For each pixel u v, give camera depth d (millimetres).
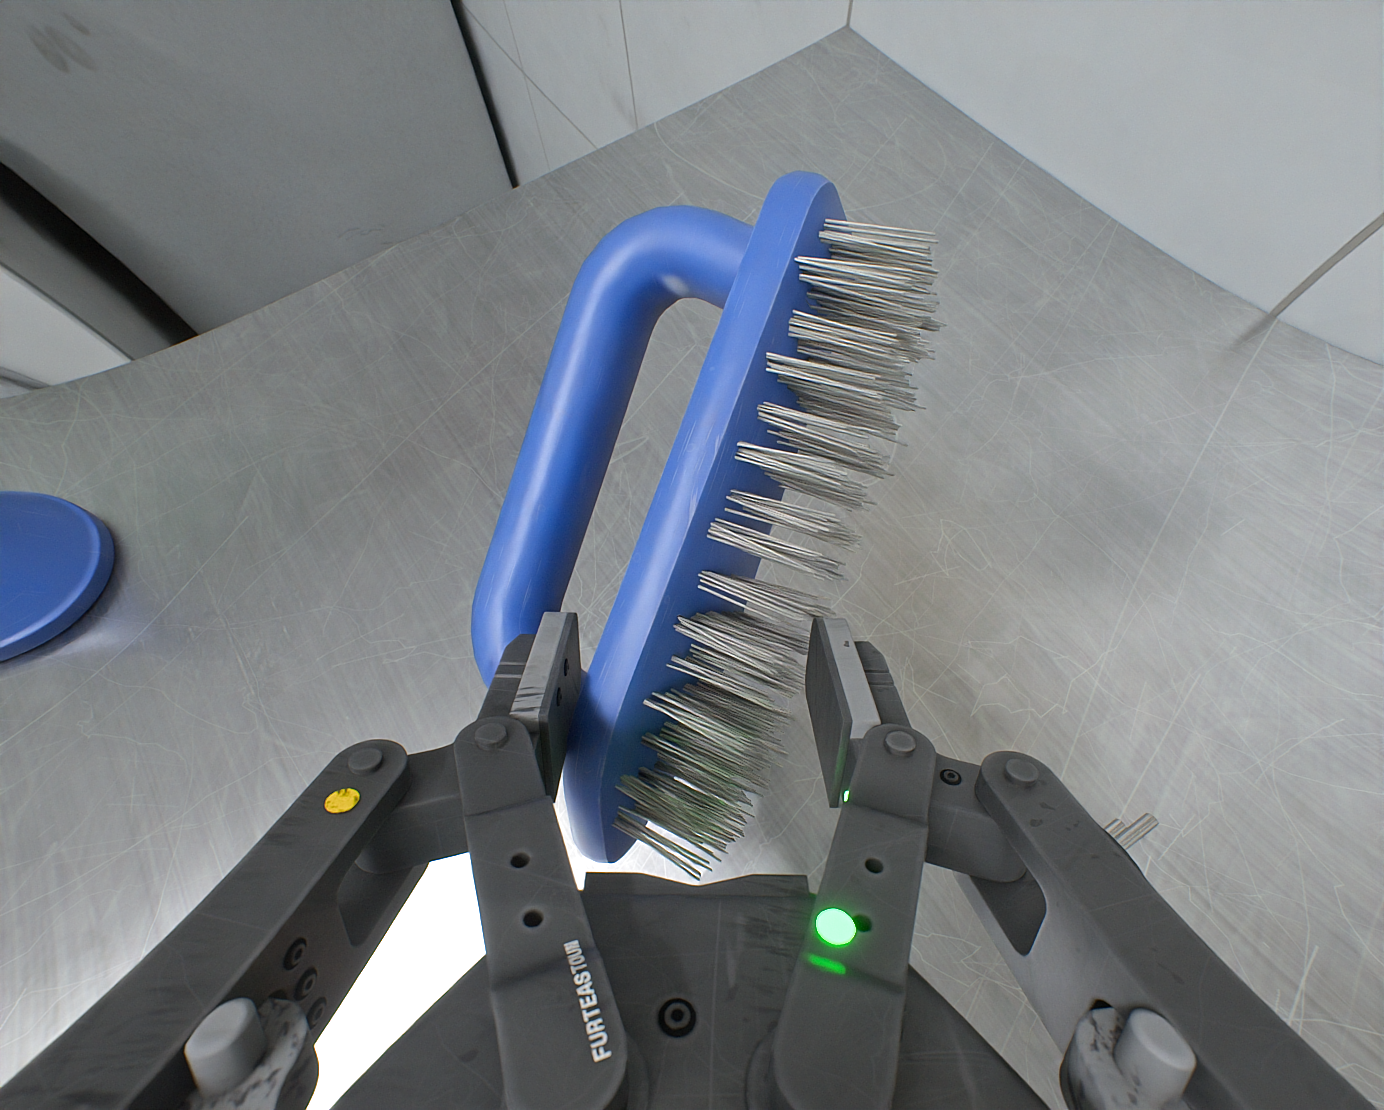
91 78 893
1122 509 300
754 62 543
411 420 341
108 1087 80
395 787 114
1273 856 244
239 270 1073
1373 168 300
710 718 151
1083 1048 89
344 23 943
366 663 291
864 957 85
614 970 89
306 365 359
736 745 148
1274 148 313
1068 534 296
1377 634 273
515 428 336
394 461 332
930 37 408
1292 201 316
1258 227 327
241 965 88
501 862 95
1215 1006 88
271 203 1032
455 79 1042
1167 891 240
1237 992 90
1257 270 334
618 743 149
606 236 172
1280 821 248
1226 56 314
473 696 282
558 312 364
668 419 333
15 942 258
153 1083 80
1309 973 232
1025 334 341
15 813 275
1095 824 109
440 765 123
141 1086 79
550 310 365
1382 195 301
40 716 290
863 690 137
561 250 383
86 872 264
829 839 253
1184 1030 85
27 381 889
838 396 163
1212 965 92
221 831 266
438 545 312
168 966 88
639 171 405
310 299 378
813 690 160
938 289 356
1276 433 310
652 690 155
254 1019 84
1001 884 123
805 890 100
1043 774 118
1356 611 277
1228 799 251
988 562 293
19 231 929
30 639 298
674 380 342
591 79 789
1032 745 262
